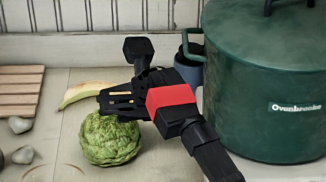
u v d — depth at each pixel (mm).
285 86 1010
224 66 1052
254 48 1010
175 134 912
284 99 1027
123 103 1042
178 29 1492
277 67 981
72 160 1261
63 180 1215
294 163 1153
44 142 1305
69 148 1290
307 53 997
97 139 1194
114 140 1194
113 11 1453
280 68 980
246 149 1126
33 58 1504
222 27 1062
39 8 1438
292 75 994
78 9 1445
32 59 1506
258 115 1064
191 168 1245
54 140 1310
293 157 1116
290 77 997
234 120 1102
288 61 986
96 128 1205
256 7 1097
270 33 1030
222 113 1119
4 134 1324
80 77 1496
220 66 1063
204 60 1081
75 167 1244
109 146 1194
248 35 1033
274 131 1076
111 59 1517
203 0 1449
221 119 1130
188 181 1215
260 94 1034
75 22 1467
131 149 1220
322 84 1013
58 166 1246
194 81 1374
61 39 1474
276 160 1121
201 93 1327
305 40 1016
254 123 1079
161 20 1474
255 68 1003
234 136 1125
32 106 1371
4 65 1514
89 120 1222
